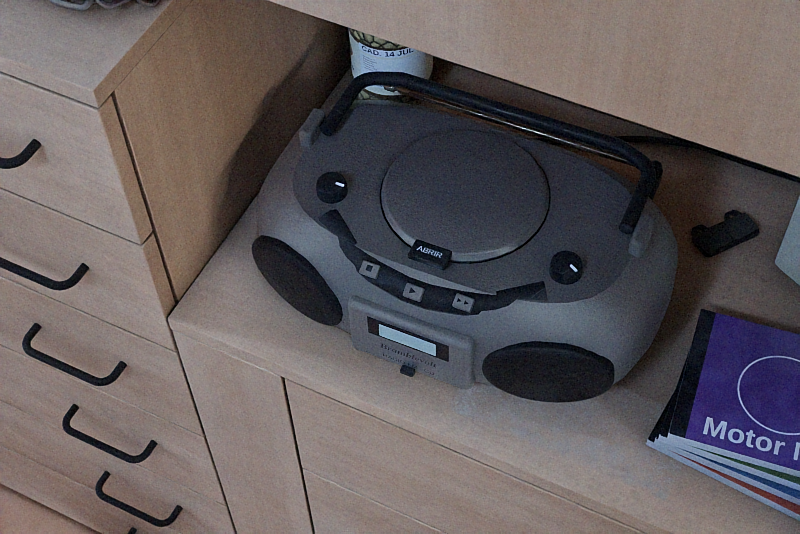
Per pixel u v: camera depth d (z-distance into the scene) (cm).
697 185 117.8
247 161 114.3
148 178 98.9
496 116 110.2
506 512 108.2
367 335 102.7
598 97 64.9
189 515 150.0
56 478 164.3
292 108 119.3
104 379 121.6
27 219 108.3
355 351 107.8
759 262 112.3
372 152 105.3
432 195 100.8
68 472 159.7
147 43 91.8
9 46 90.3
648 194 100.6
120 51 89.7
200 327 109.6
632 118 64.9
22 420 152.2
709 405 99.0
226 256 114.2
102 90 88.5
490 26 64.7
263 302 111.1
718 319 103.9
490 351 98.1
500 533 112.1
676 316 109.1
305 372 106.6
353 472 117.1
